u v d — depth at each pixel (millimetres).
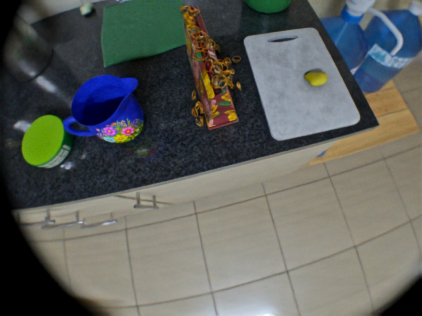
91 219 921
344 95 463
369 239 1090
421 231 1090
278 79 479
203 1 604
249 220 1140
